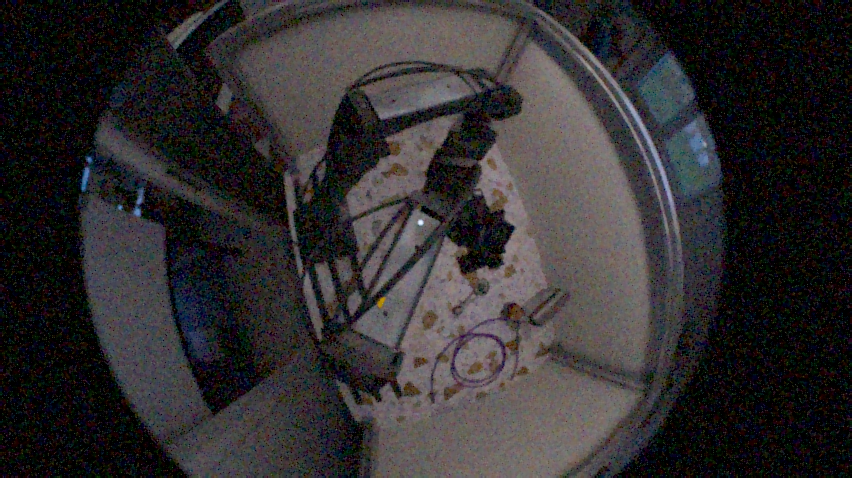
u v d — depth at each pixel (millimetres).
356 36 336
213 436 206
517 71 474
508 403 492
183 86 223
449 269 672
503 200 727
